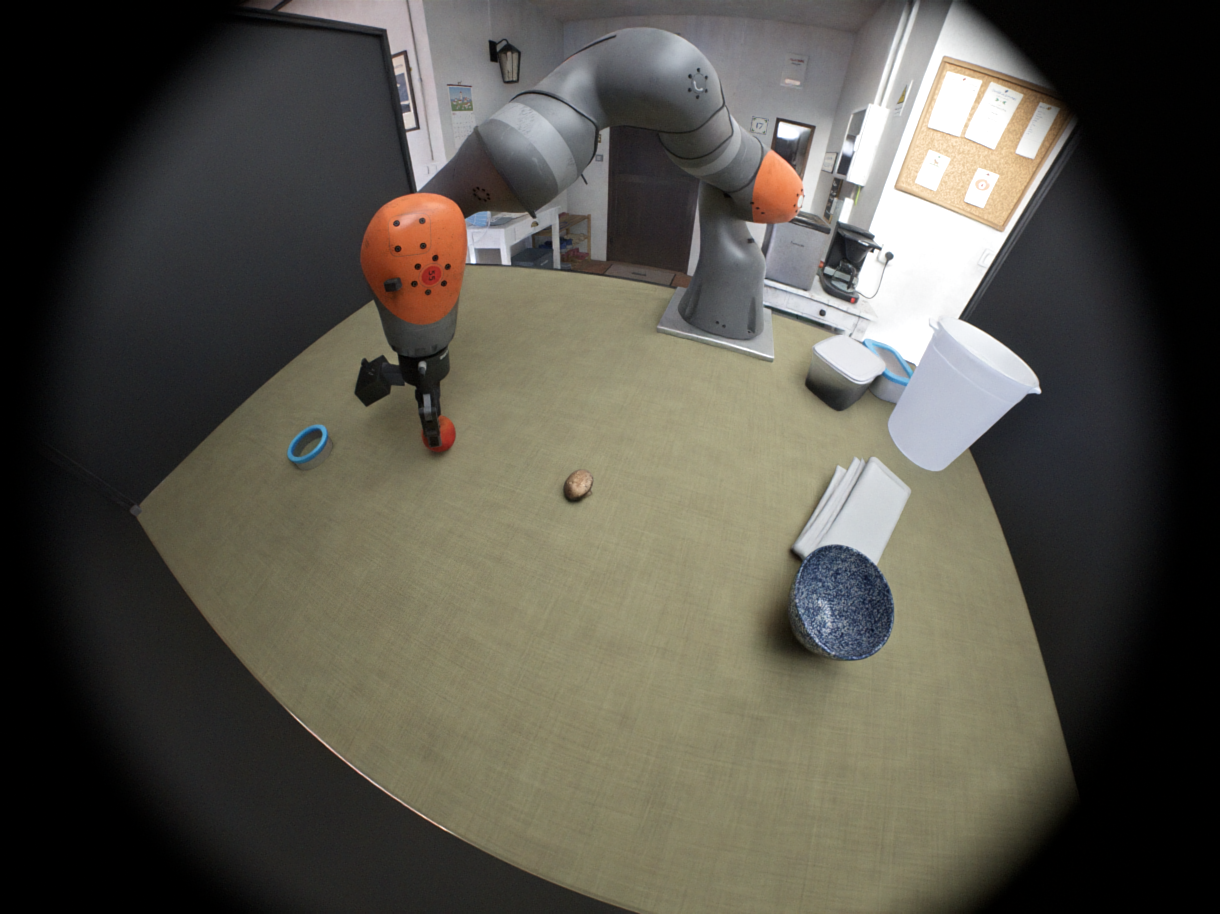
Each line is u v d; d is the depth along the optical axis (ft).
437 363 1.489
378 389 1.448
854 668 1.202
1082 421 1.120
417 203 0.922
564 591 1.483
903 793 0.834
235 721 0.692
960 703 1.013
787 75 5.475
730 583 1.503
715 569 1.548
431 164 5.389
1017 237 1.584
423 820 0.826
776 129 6.672
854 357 2.183
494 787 0.955
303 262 2.457
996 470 1.752
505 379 2.387
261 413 2.231
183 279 1.542
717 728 1.107
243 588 1.330
